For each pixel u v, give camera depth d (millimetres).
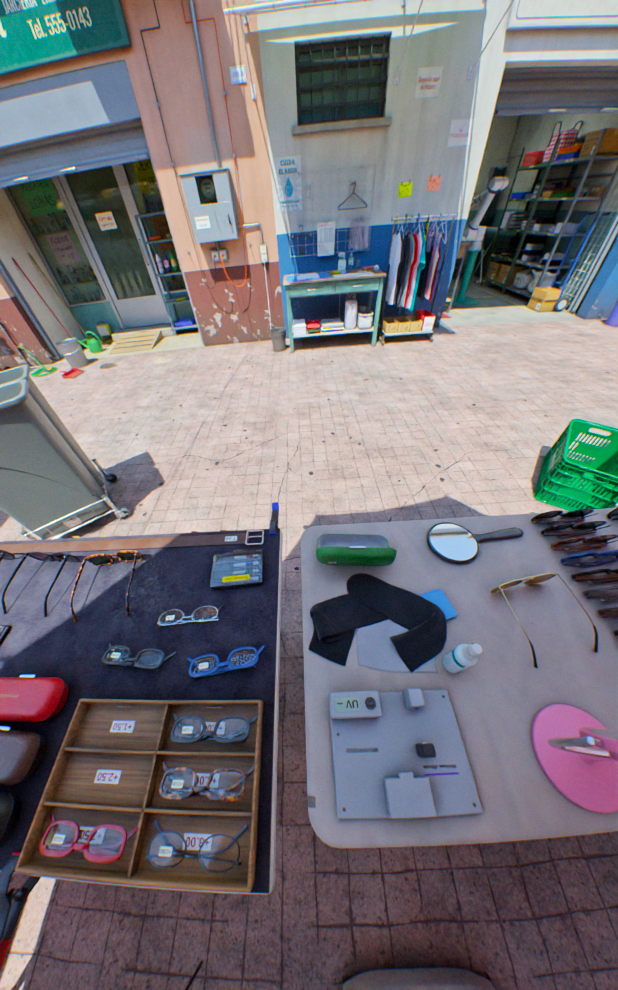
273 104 2458
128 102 2414
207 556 656
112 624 559
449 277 3497
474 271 6070
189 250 3277
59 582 636
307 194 2932
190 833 349
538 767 367
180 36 2152
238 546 669
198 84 2355
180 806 367
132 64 2251
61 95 2355
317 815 356
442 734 396
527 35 2130
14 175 2802
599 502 1440
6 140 2537
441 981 577
